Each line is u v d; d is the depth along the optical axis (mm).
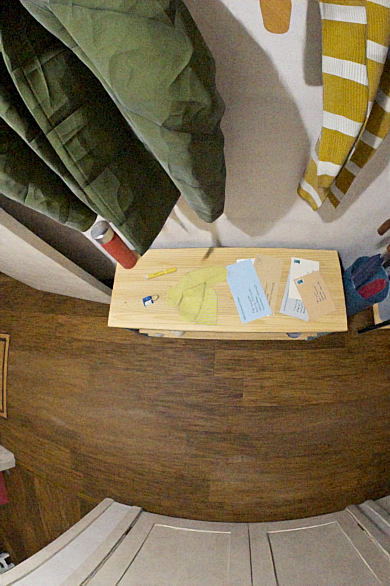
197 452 1068
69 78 181
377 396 984
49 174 361
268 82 286
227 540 727
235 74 280
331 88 204
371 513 631
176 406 1159
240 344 1207
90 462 1110
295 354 1146
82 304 1417
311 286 775
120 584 346
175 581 416
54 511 995
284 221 726
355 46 114
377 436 908
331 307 742
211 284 837
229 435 1075
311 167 430
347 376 1058
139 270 899
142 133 233
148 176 446
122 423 1166
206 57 140
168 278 871
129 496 1019
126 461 1094
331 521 712
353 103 199
